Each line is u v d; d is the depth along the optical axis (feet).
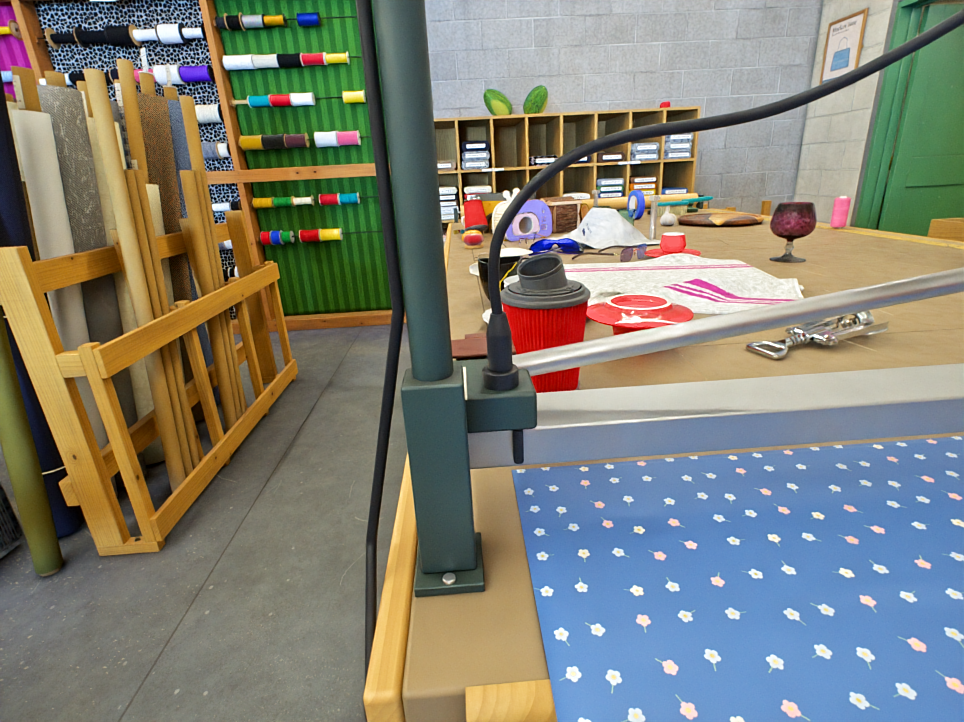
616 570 0.939
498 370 0.943
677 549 0.984
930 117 11.182
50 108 5.250
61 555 5.107
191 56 11.181
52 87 5.216
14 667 4.073
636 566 0.946
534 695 0.730
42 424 5.130
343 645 4.116
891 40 10.757
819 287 2.899
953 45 10.719
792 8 12.655
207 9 10.550
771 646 0.774
